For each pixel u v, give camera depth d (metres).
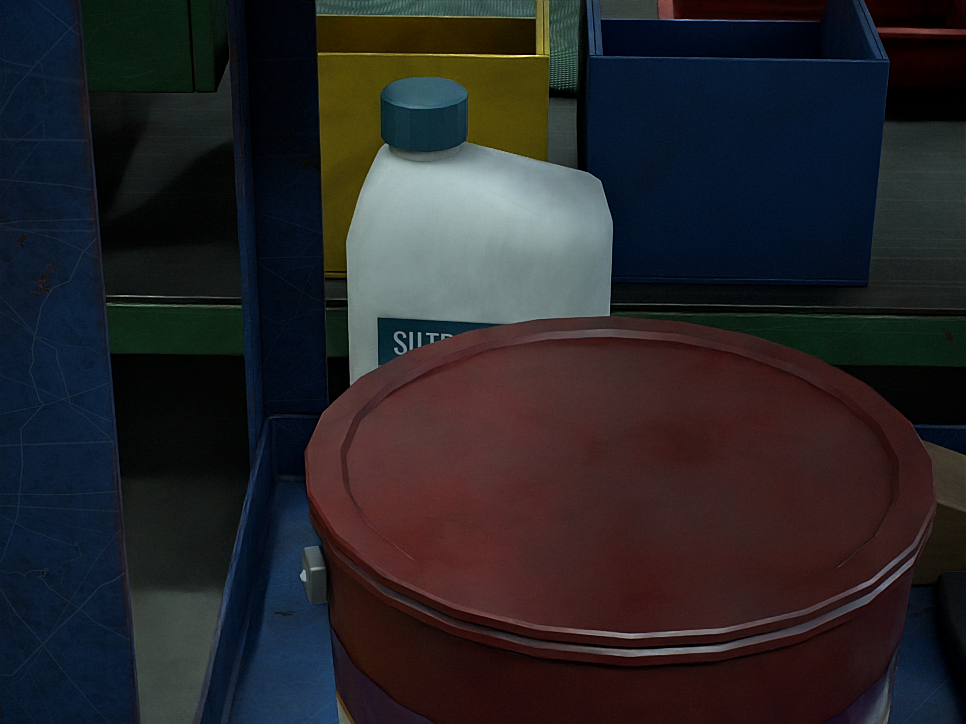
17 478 0.502
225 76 1.414
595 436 0.712
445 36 1.325
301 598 0.970
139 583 1.251
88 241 0.474
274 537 1.015
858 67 1.082
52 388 0.491
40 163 0.465
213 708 0.867
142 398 1.449
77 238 0.474
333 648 0.703
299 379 1.041
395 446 0.705
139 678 1.169
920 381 1.478
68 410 0.493
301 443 1.053
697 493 0.680
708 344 0.769
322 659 0.928
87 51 1.102
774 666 0.630
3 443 0.498
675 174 1.110
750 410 0.728
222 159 1.288
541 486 0.683
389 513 0.668
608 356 0.763
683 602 0.626
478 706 0.640
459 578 0.636
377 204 0.898
